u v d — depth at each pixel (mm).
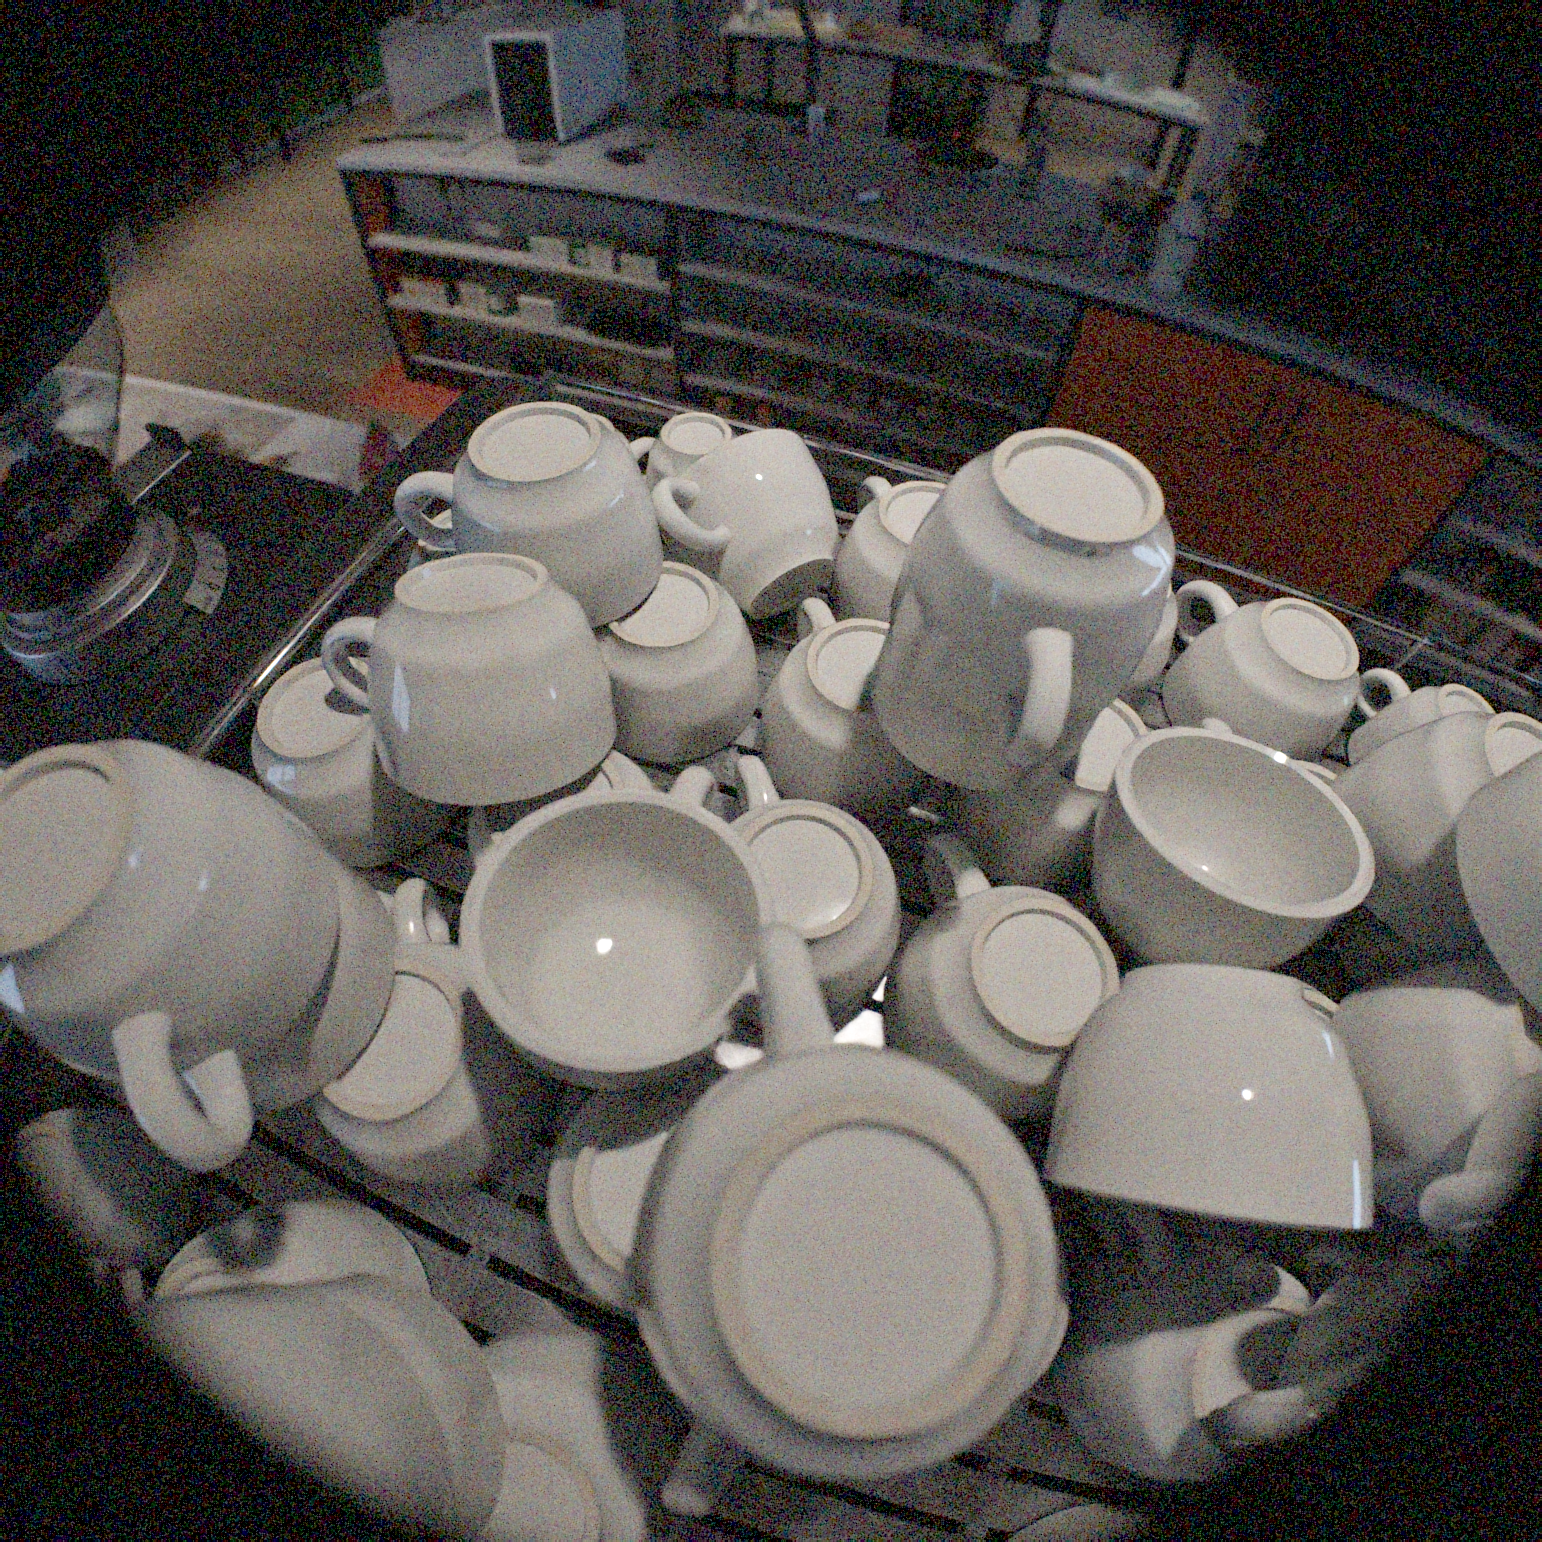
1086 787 274
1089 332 1898
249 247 3691
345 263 3530
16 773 144
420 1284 227
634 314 2548
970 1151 117
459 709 226
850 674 301
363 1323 142
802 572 359
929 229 1900
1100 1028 199
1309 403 1805
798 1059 137
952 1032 240
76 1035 136
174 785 155
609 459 274
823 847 260
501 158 2114
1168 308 1764
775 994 151
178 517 457
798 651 313
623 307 2557
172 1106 135
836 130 2318
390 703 230
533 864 226
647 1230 127
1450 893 223
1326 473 1932
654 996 242
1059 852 290
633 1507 167
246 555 476
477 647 223
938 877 306
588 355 2780
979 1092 244
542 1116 254
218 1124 153
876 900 255
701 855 238
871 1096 123
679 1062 187
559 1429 172
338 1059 206
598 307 2590
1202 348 1812
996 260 1833
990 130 4895
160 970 142
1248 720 328
